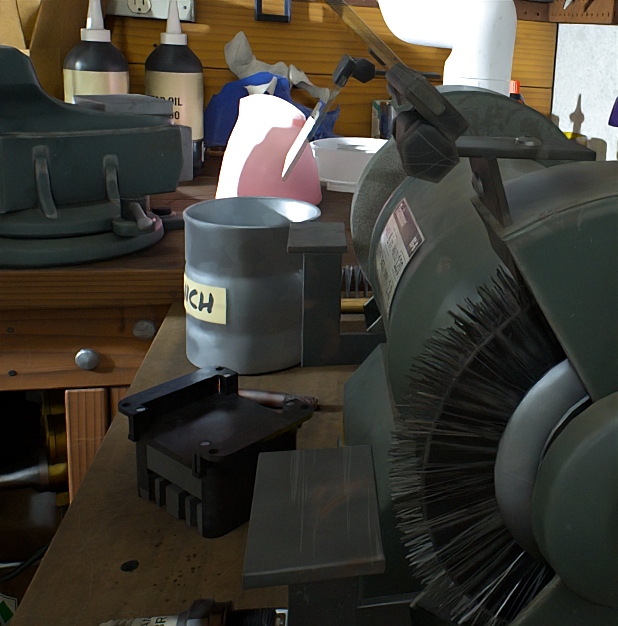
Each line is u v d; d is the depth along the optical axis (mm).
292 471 247
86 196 753
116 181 772
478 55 876
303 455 257
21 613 346
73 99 794
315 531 220
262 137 941
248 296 573
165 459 414
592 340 221
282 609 339
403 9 909
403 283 322
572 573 222
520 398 239
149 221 680
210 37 1341
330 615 272
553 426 240
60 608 350
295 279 592
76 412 745
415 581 341
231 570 382
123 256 743
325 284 498
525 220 212
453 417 233
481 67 880
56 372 733
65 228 712
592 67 1323
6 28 970
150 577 373
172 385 453
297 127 918
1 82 659
